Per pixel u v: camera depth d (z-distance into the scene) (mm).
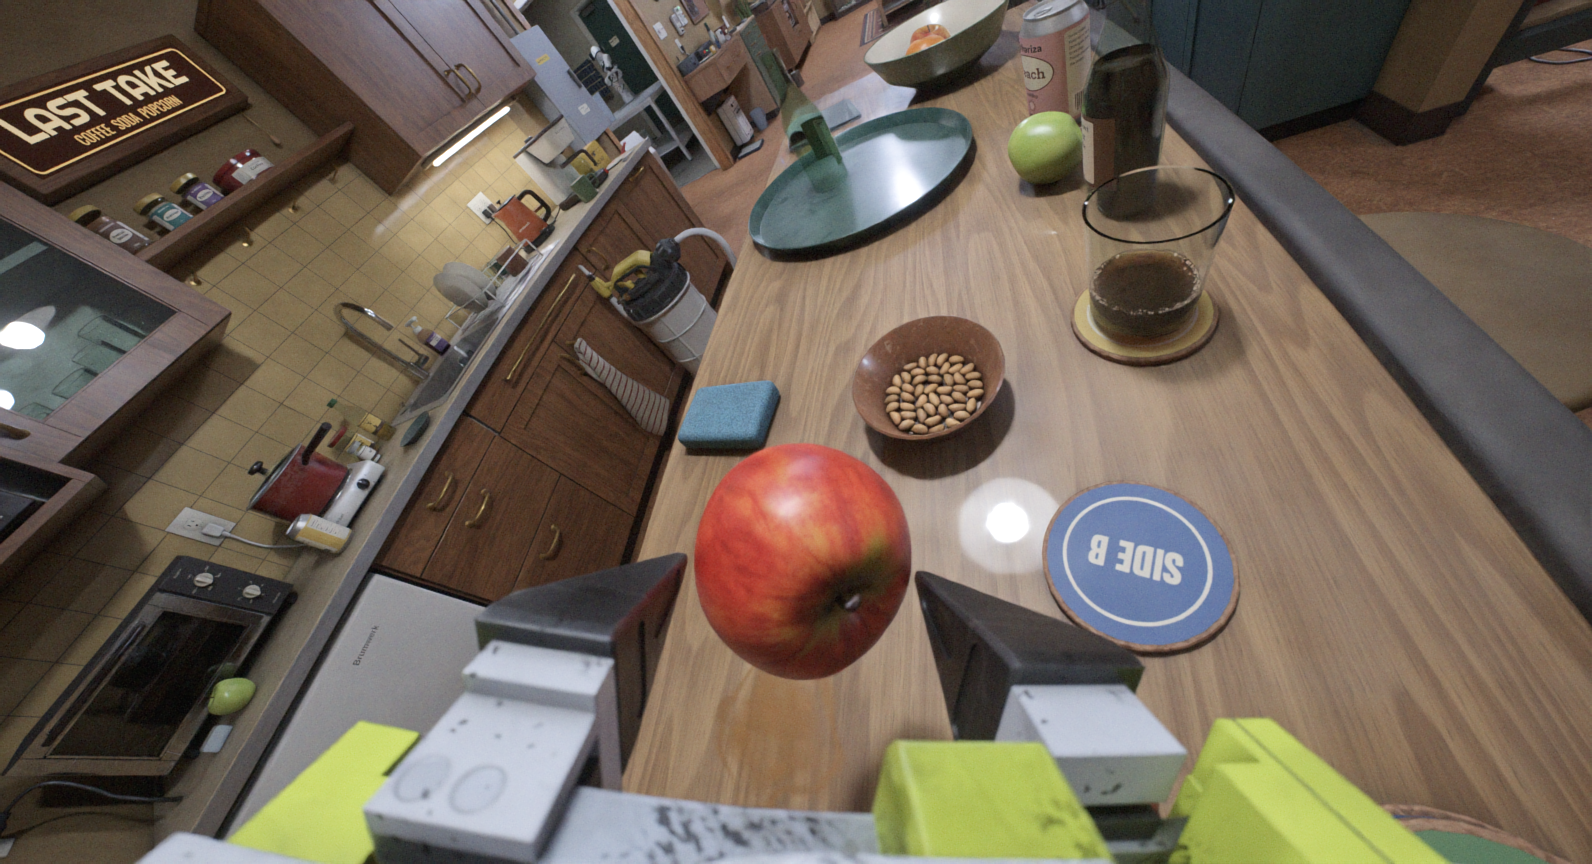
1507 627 137
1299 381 219
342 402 1312
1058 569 231
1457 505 161
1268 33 1079
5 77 784
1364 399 199
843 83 3964
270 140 1202
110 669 651
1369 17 997
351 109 1225
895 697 241
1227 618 181
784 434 404
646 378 1879
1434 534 161
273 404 1154
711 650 316
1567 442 145
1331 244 237
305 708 759
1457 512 160
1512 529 149
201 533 984
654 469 1926
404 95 1317
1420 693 140
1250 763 54
